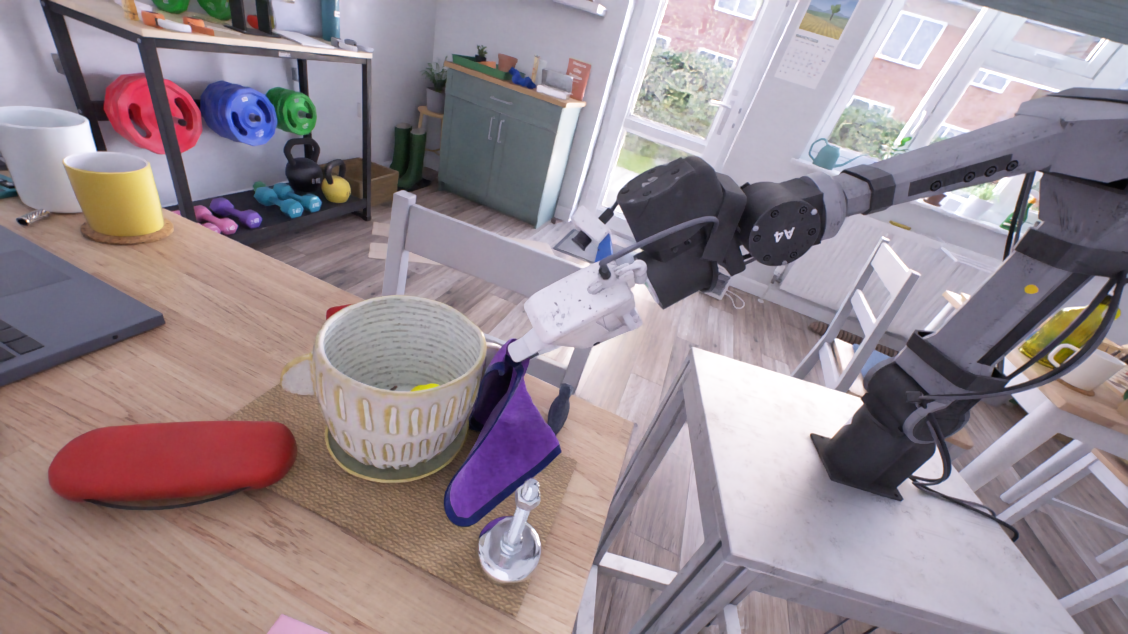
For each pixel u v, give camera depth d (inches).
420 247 27.85
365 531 14.32
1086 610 57.88
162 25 49.15
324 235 85.21
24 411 14.71
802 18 90.04
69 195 23.50
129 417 15.50
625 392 69.90
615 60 106.75
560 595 14.42
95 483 12.40
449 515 15.22
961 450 51.82
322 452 16.21
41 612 10.84
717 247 13.44
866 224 98.87
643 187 13.05
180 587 11.96
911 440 18.45
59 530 12.29
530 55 110.95
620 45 105.60
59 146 22.33
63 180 23.07
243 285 22.98
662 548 48.83
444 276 84.49
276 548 13.35
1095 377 41.99
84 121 23.46
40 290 18.34
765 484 19.17
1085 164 12.14
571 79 100.89
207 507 13.78
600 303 11.42
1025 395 45.52
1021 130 12.30
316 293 24.04
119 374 16.79
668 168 13.22
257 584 12.48
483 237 26.57
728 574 16.61
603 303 11.42
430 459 16.12
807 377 89.70
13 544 11.77
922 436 18.24
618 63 110.32
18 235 20.70
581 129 115.21
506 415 19.79
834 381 56.91
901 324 106.29
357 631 12.20
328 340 15.16
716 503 18.12
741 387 25.05
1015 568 19.00
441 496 16.03
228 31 58.85
